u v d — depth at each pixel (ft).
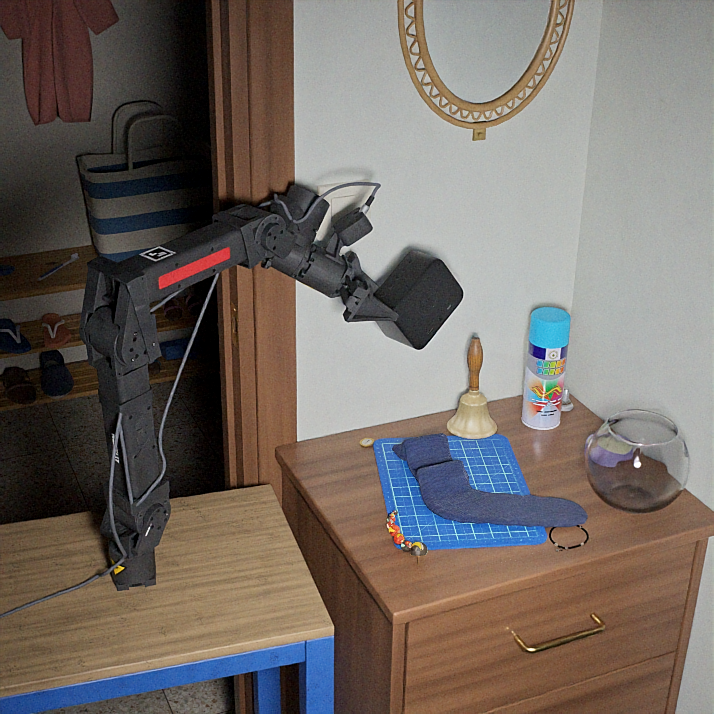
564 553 5.382
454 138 5.876
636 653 5.882
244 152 5.445
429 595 5.100
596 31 5.940
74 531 5.644
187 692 8.332
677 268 5.705
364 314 5.489
